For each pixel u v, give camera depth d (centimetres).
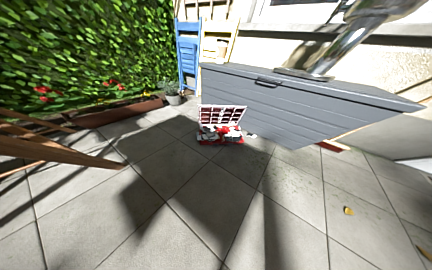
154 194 48.9
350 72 63.7
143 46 105.0
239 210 47.2
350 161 78.8
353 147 93.1
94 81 96.4
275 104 59.9
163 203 46.6
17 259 31.7
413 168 79.8
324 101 46.1
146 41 104.0
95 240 36.2
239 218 44.9
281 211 48.6
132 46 99.1
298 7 62.2
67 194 45.5
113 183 50.8
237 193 52.8
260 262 36.0
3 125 36.7
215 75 69.0
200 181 55.7
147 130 83.4
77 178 50.9
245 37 80.1
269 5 68.2
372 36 51.5
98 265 32.5
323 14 59.3
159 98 102.7
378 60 55.4
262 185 57.4
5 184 46.2
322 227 45.5
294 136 68.9
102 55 89.2
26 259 31.9
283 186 58.1
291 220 46.3
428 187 67.4
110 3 75.3
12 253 32.5
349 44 39.4
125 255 34.3
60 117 85.1
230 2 70.7
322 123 53.1
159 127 88.1
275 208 49.3
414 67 51.3
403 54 50.4
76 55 79.7
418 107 32.8
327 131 54.6
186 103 130.1
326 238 42.8
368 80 62.1
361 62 58.9
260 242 39.8
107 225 39.3
